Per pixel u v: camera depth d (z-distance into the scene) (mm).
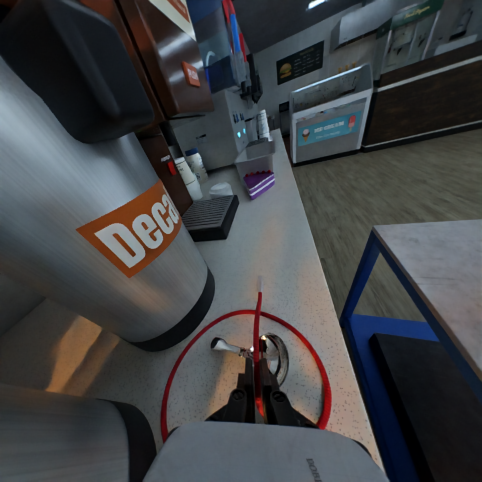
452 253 360
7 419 83
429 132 2488
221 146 863
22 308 377
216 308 246
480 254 342
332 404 140
